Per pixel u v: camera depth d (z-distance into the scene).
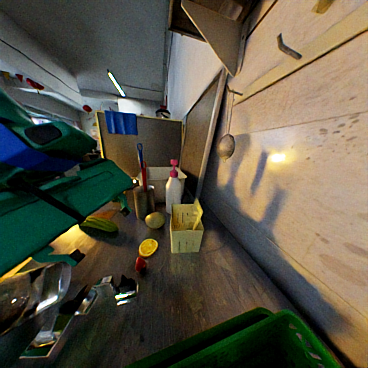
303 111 0.181
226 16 0.289
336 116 0.148
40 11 1.517
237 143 0.335
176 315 0.172
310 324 0.181
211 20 0.272
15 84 3.116
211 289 0.206
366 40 0.125
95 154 3.093
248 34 0.281
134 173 0.925
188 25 0.313
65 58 2.320
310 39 0.170
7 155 0.106
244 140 0.307
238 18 0.292
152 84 3.128
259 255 0.272
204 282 0.217
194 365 0.095
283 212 0.215
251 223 0.293
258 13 0.252
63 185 0.144
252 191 0.286
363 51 0.127
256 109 0.266
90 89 3.541
